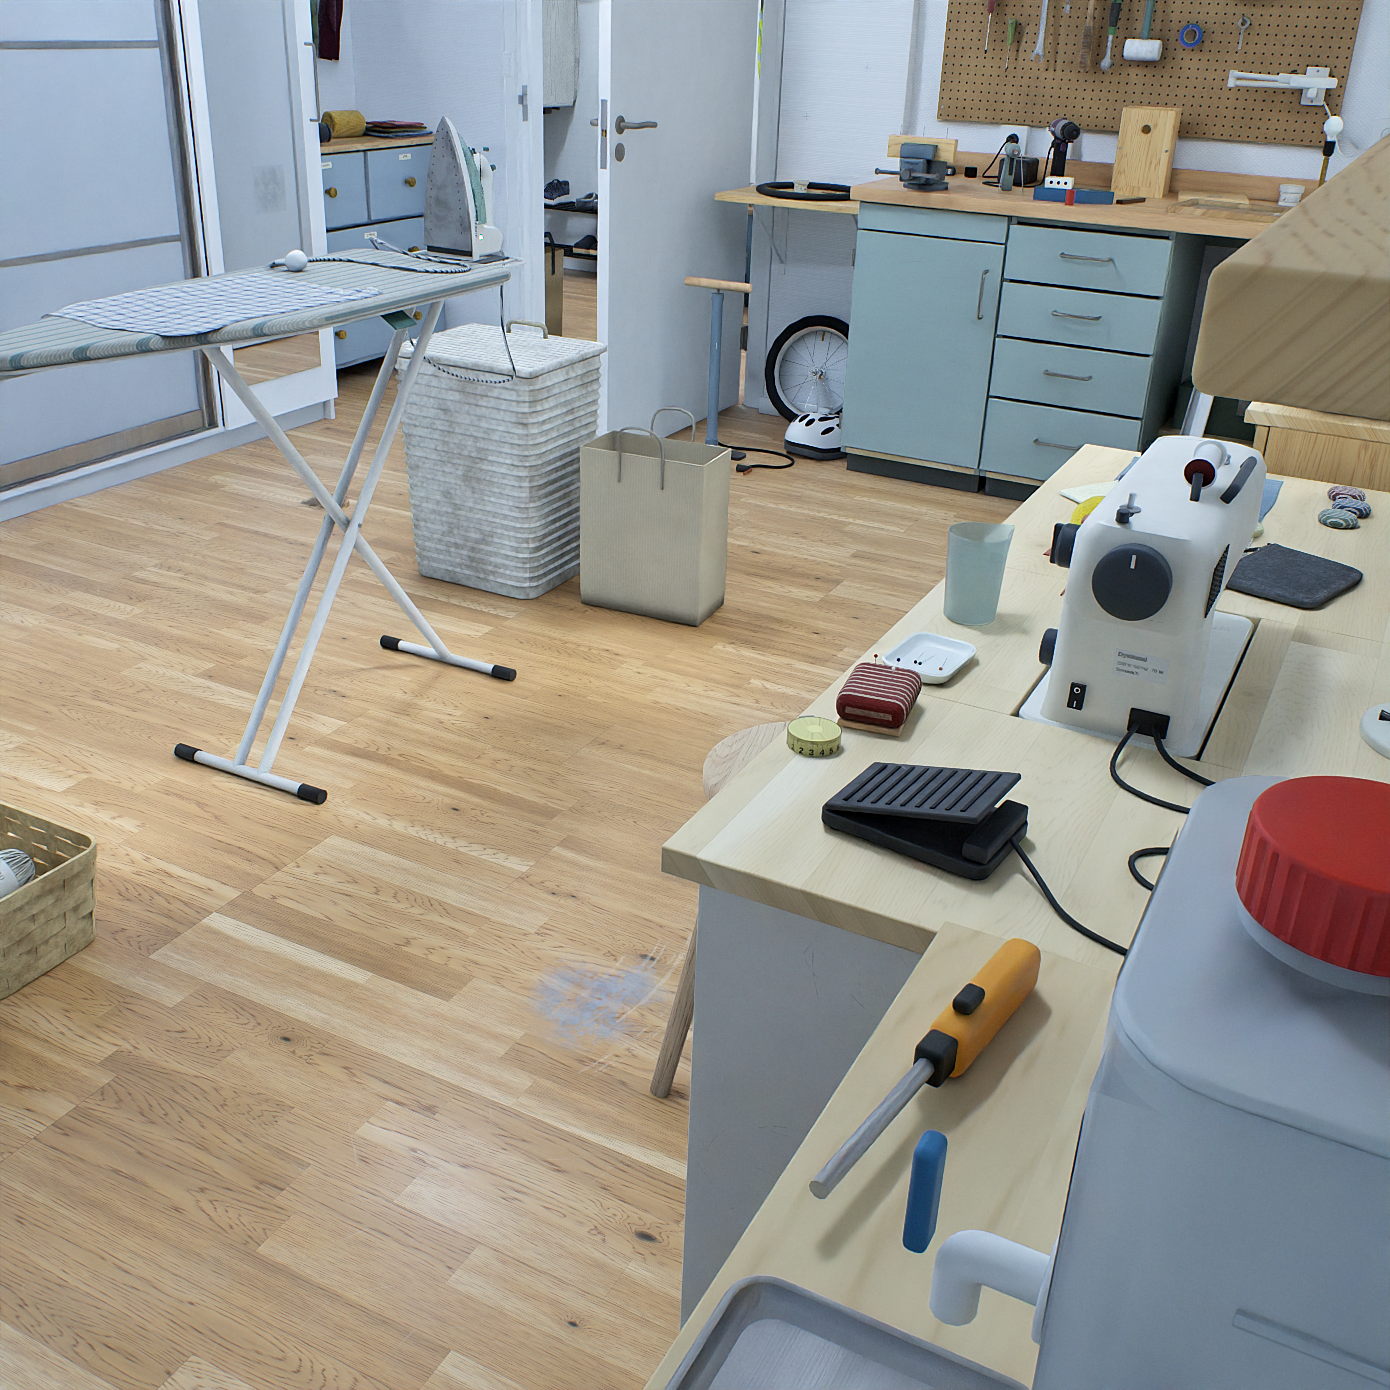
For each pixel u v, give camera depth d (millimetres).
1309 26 4075
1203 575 1268
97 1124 1874
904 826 1161
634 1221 1759
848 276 4932
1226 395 217
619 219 4306
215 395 4473
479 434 3401
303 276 2603
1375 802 341
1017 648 1536
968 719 1377
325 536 2772
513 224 5522
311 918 2306
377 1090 1952
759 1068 1203
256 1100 1925
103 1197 1762
